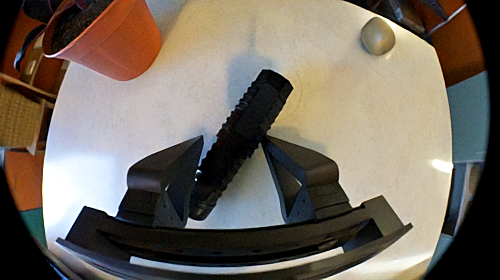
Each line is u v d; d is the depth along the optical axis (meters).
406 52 0.183
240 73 0.169
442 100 0.165
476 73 0.523
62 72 0.885
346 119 0.158
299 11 0.192
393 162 0.145
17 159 0.483
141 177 0.064
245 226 0.133
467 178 0.421
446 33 0.824
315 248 0.060
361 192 0.139
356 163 0.146
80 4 0.083
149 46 0.151
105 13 0.077
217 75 0.169
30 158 0.612
